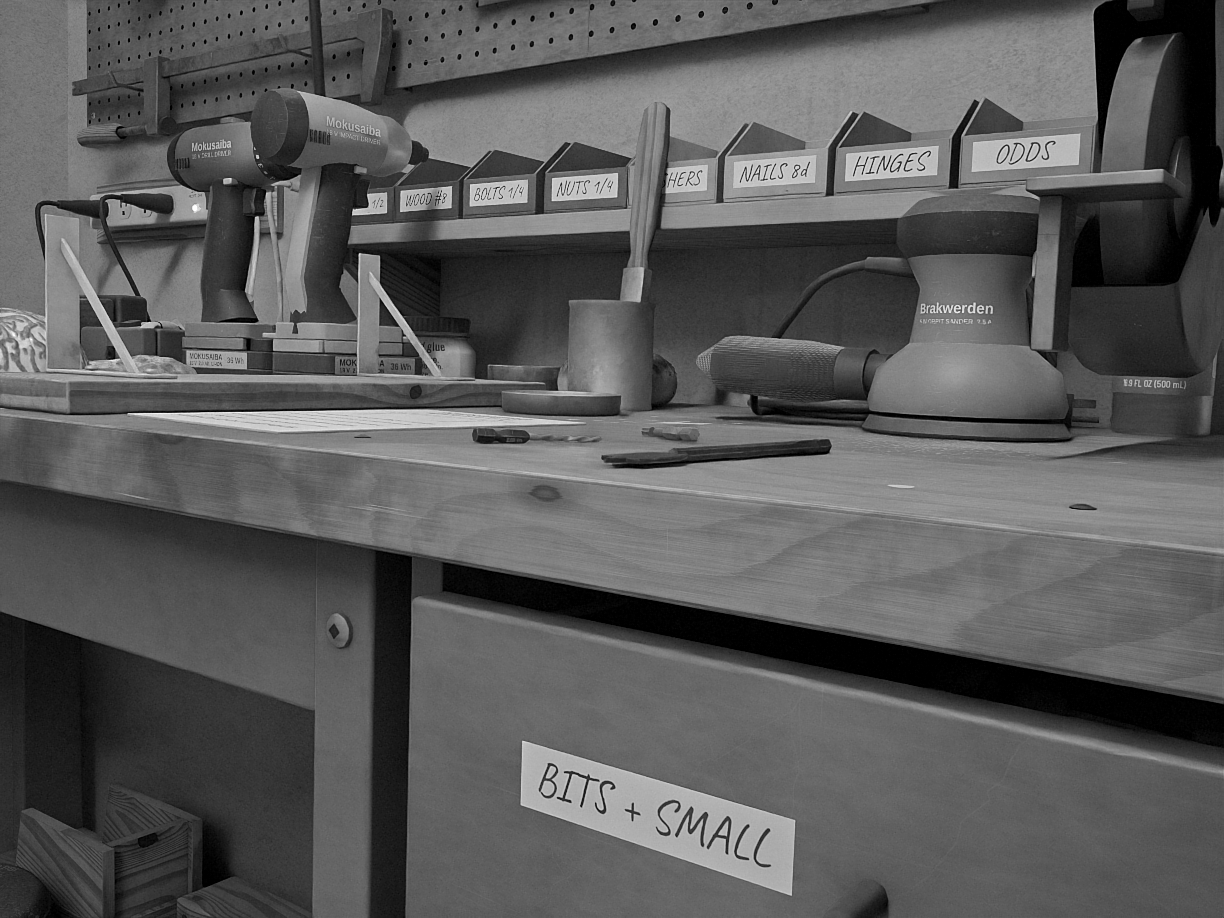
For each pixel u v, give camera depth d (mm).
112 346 1152
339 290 987
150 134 1515
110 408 635
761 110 1055
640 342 902
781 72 1041
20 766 1695
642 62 1129
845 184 850
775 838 358
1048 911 309
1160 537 287
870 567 326
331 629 506
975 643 309
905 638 321
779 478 404
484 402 878
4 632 1738
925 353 688
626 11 1106
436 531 428
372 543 449
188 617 585
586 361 900
